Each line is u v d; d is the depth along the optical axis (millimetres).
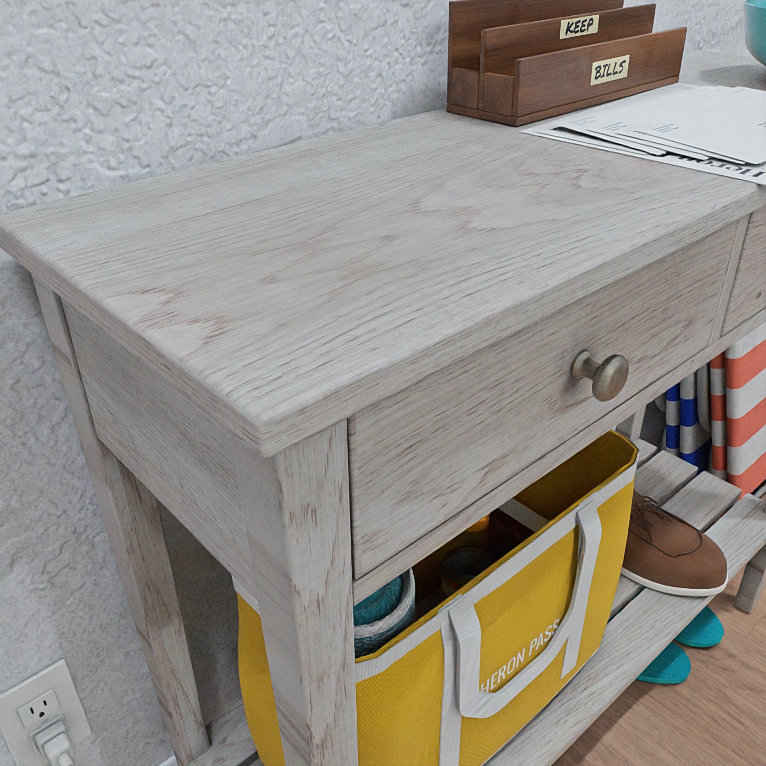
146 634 694
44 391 595
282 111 639
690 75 852
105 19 517
